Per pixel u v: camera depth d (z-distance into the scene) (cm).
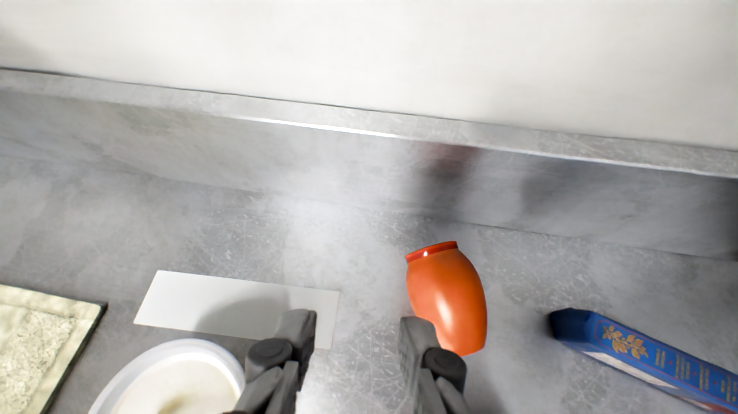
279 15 12.4
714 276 21.0
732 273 21.1
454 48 12.4
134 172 25.7
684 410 17.4
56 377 18.4
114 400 15.1
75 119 19.1
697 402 16.3
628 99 13.1
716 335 19.2
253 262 22.1
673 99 12.8
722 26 10.0
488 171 16.4
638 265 21.5
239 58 14.8
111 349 19.5
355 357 19.0
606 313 20.0
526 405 17.6
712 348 18.9
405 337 9.9
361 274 21.6
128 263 22.3
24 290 21.0
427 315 16.7
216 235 23.2
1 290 21.0
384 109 16.3
